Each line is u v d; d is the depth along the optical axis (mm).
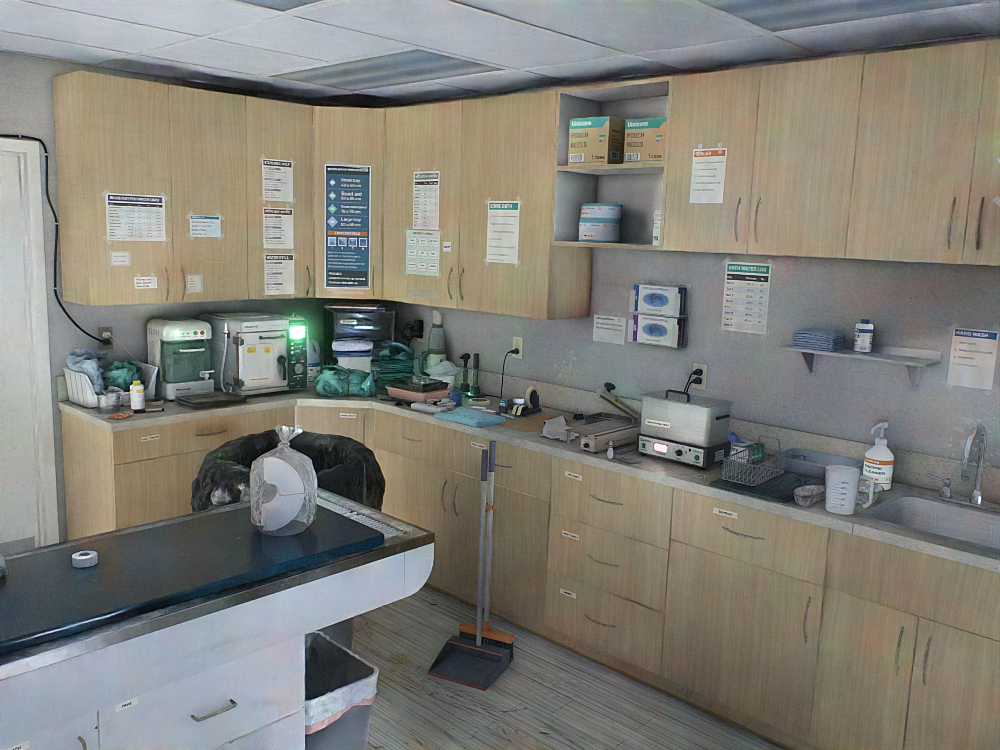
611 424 3846
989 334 3046
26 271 4084
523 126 4016
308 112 4660
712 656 3235
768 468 3356
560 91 3849
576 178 4016
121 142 3968
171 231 4195
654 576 3385
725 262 3727
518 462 3838
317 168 4727
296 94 4892
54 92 4017
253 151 4455
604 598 3569
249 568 2186
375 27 3183
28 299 4106
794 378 3561
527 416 4246
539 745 3075
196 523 2498
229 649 2106
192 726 2073
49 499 4253
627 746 3087
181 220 4225
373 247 4802
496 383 4728
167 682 1996
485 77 4145
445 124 4373
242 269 4499
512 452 3858
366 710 2542
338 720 2470
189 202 4242
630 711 3315
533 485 3788
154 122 4065
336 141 4707
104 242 3972
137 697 1959
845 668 2881
